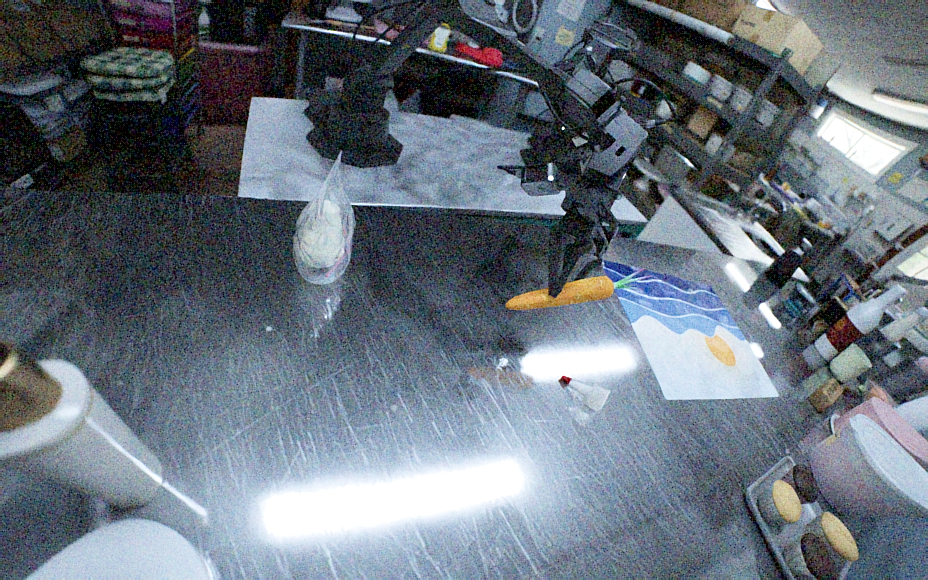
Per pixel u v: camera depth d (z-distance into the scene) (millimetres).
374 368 400
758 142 1633
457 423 388
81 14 1309
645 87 2364
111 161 1664
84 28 1316
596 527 351
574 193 372
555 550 323
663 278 772
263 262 445
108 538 191
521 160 1015
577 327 561
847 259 4138
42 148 1121
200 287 387
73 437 147
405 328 451
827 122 4227
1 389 118
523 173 460
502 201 806
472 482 348
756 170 1831
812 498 414
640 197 2163
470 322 494
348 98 669
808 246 946
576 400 462
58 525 199
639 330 610
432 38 1764
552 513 350
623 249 799
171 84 1439
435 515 315
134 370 297
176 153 1905
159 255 393
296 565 249
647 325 628
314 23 1553
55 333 281
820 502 468
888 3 1834
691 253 938
